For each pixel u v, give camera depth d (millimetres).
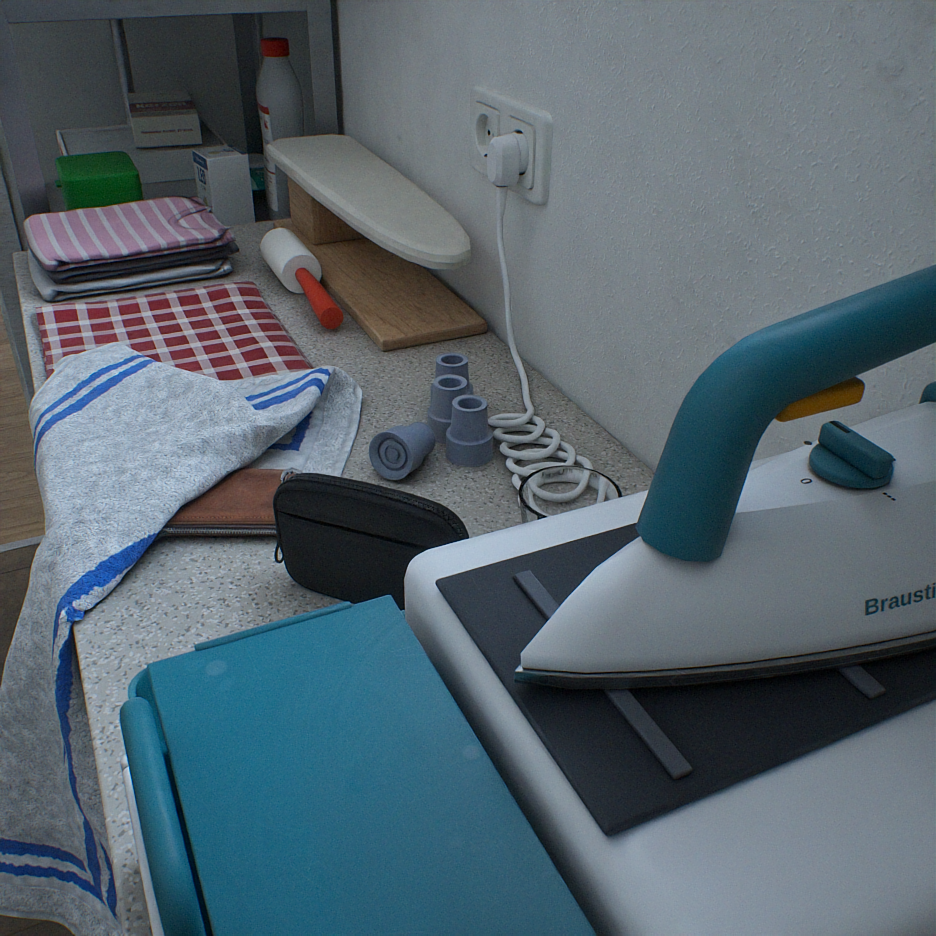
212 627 607
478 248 1004
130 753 309
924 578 360
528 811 350
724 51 602
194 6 1164
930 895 294
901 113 492
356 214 977
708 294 669
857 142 522
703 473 324
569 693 356
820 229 561
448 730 364
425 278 1095
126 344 952
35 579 665
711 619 346
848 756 338
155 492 671
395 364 934
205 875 310
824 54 530
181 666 391
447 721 368
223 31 1734
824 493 365
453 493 741
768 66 570
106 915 760
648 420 776
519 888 308
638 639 345
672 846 305
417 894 305
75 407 823
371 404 864
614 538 440
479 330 994
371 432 820
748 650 352
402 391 886
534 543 443
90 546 641
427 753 354
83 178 1251
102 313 1012
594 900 311
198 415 787
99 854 692
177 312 1022
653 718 346
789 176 574
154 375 844
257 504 693
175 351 940
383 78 1146
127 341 958
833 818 315
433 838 323
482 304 1026
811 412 340
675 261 696
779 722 345
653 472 771
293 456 778
